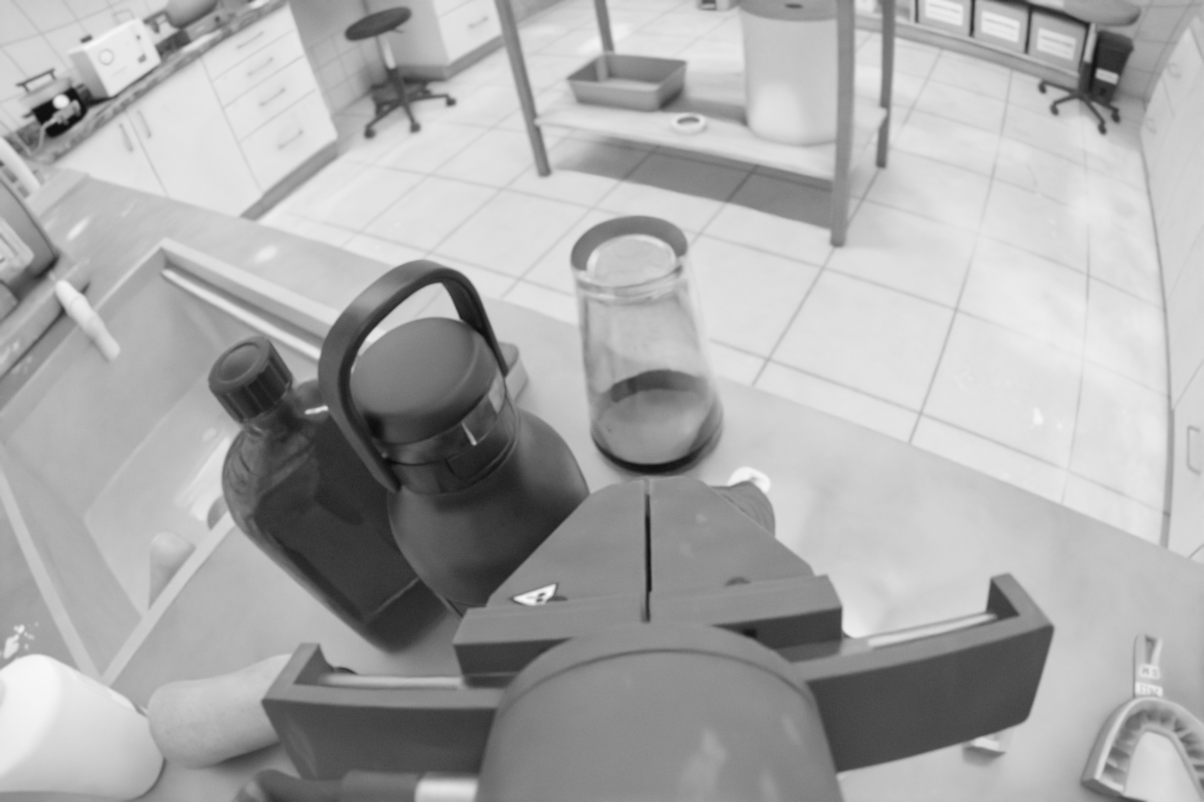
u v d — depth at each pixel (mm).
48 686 264
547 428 235
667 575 142
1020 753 275
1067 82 2504
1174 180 1487
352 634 388
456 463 188
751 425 446
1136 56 2336
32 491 620
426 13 2932
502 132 2697
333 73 3142
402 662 373
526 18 3726
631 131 2036
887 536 378
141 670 381
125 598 668
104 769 284
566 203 2244
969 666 100
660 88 2047
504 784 76
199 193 2270
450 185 2466
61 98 1690
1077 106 2403
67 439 737
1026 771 267
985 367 1528
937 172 2095
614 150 2440
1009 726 105
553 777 72
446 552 210
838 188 1742
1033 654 99
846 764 107
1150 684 271
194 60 1977
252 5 2119
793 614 110
